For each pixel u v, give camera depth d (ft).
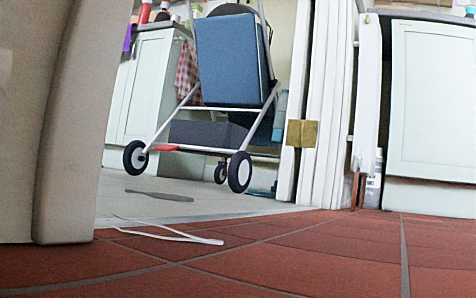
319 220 2.283
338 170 3.556
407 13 4.578
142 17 7.054
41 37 0.661
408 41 4.651
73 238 0.737
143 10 7.067
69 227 0.726
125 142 6.739
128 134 6.764
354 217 2.868
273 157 6.731
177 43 6.725
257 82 5.737
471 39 4.160
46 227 0.668
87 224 0.775
